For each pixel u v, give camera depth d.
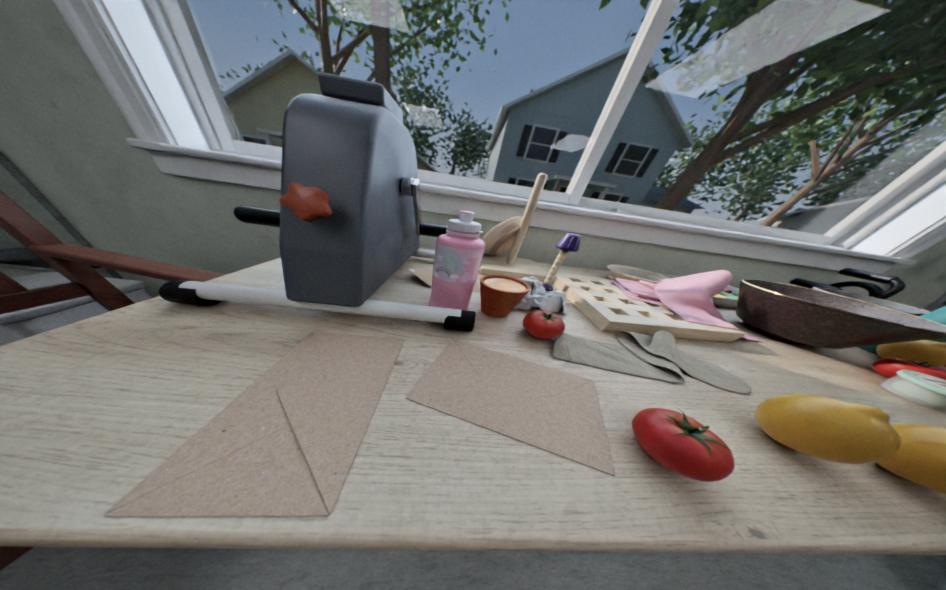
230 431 0.153
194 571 0.449
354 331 0.275
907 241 0.774
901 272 0.858
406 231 0.416
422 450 0.160
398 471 0.146
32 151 0.612
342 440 0.157
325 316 0.296
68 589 0.412
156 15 0.512
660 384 0.264
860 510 0.164
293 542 0.113
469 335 0.302
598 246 0.791
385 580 0.472
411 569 0.491
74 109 0.555
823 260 0.809
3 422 0.141
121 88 0.519
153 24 0.517
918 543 0.150
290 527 0.117
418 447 0.162
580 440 0.182
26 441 0.134
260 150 0.686
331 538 0.116
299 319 0.282
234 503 0.121
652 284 0.542
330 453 0.149
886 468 0.194
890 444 0.162
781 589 0.543
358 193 0.229
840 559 0.612
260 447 0.147
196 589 0.431
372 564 0.490
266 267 0.413
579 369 0.269
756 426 0.225
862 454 0.167
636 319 0.371
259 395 0.180
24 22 0.465
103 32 0.467
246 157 0.595
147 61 0.519
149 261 0.481
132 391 0.170
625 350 0.319
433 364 0.241
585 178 0.734
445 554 0.518
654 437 0.165
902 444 0.184
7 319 0.556
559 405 0.214
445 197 0.673
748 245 0.771
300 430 0.159
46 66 0.506
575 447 0.177
